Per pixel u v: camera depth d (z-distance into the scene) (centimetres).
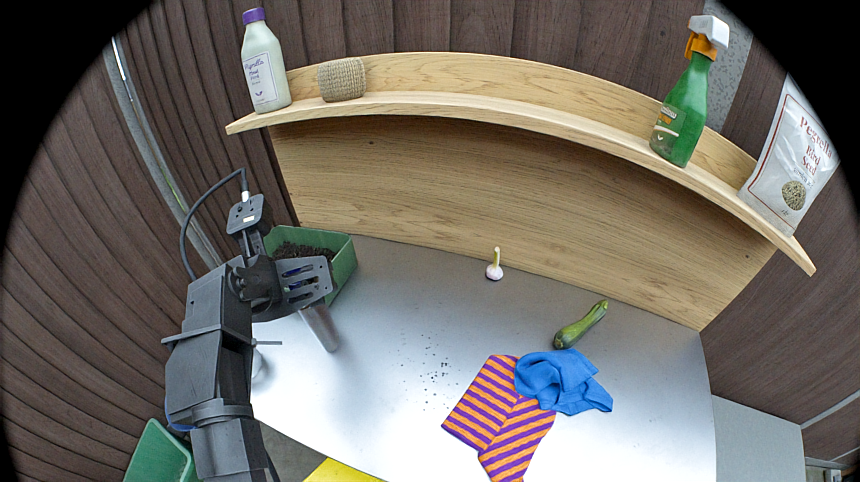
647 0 11.7
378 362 48.7
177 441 80.6
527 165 41.1
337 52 32.9
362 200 58.6
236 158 59.6
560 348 48.6
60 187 26.2
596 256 50.7
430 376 47.3
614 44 20.9
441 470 38.9
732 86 14.7
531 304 56.0
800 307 32.5
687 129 18.6
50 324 35.8
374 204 58.7
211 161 61.4
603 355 49.5
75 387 48.4
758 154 20.0
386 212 59.8
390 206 58.0
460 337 51.6
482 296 57.0
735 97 15.9
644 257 45.7
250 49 23.8
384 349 50.1
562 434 41.5
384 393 45.6
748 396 66.1
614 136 25.7
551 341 51.2
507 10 22.0
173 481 94.1
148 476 79.2
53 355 37.9
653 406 43.2
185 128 50.8
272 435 117.9
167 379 14.4
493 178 45.5
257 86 30.3
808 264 17.6
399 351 49.9
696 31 9.4
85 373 53.5
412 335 51.7
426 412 43.9
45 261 29.3
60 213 30.3
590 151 34.7
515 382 45.1
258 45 23.5
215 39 27.3
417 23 27.1
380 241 66.7
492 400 44.5
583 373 46.0
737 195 22.9
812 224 19.2
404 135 42.9
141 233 69.1
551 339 51.4
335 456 39.6
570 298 57.2
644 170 32.8
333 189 57.8
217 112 46.2
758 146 19.0
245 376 18.0
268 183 65.9
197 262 103.3
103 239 52.6
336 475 55.2
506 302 56.2
